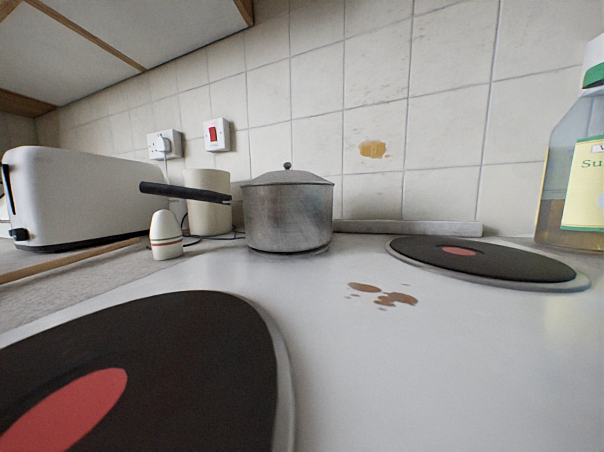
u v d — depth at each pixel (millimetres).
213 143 545
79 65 602
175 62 590
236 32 511
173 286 181
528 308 131
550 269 176
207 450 56
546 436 63
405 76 384
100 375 83
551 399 74
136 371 85
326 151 461
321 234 263
